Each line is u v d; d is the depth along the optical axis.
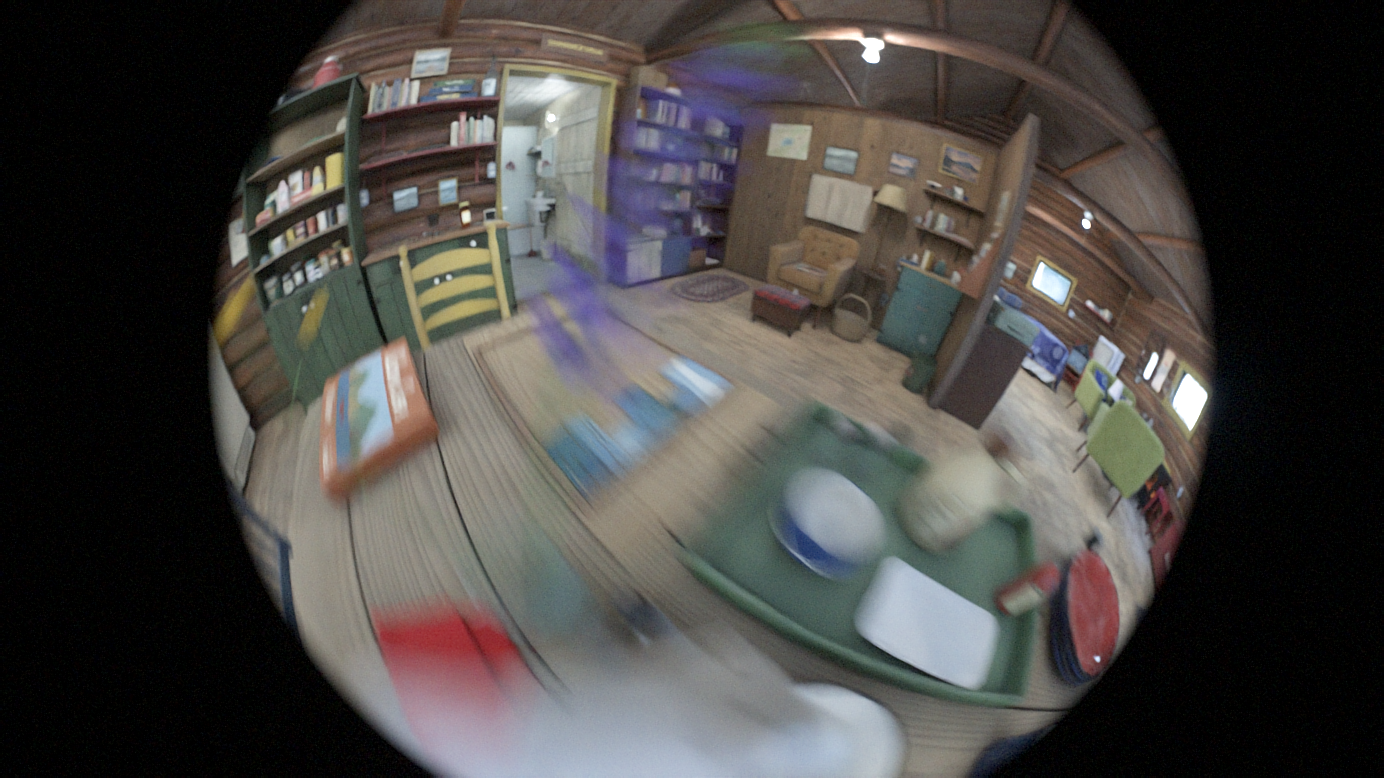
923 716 0.078
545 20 1.002
